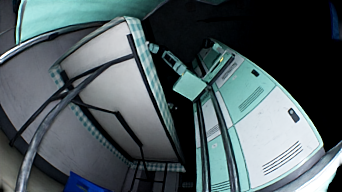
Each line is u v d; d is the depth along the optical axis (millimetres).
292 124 172
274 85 300
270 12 2214
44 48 488
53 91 585
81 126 806
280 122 221
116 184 955
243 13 2630
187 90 762
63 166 485
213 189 304
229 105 518
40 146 362
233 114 462
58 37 615
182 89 763
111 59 545
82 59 564
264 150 231
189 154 5479
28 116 332
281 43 2696
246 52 3377
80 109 790
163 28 3447
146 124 799
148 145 987
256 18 2508
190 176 4364
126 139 989
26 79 343
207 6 2807
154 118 748
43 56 488
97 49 520
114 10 540
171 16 3185
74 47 451
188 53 3822
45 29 197
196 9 2933
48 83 542
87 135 845
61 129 595
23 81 317
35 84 423
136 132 883
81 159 685
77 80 665
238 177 251
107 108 769
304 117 136
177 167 1147
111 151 1031
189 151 5642
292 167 102
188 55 3863
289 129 176
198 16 3056
